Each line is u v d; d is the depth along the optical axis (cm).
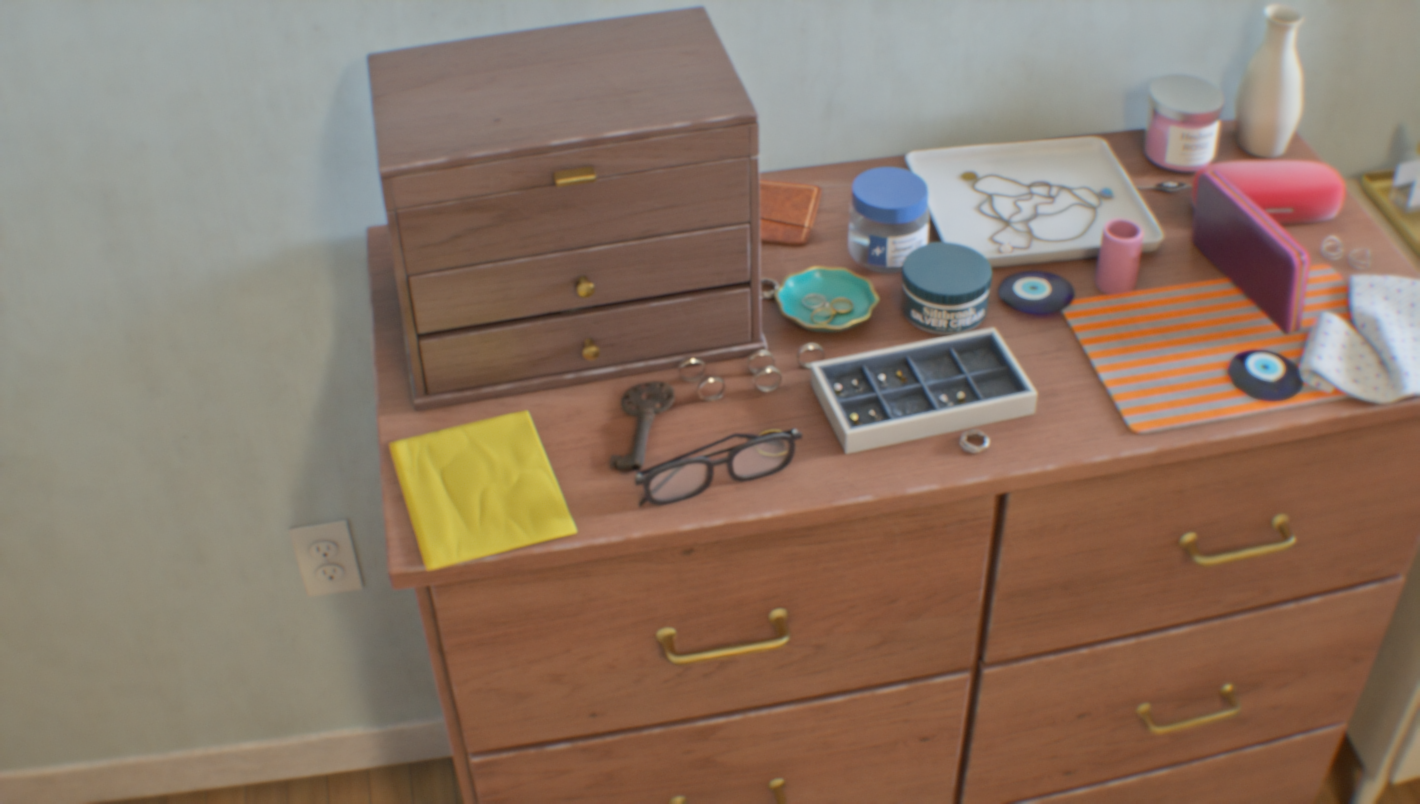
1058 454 131.6
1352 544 148.9
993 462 131.1
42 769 202.4
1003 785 161.7
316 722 206.7
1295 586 151.0
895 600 139.3
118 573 183.5
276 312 165.2
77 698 195.6
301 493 181.4
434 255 128.7
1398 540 150.3
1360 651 161.3
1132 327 143.4
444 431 135.0
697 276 135.8
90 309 160.0
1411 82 175.2
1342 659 161.4
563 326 135.9
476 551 124.3
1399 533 149.6
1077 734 158.6
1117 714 157.9
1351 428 135.7
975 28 160.3
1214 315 144.5
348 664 200.8
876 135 166.3
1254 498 141.0
